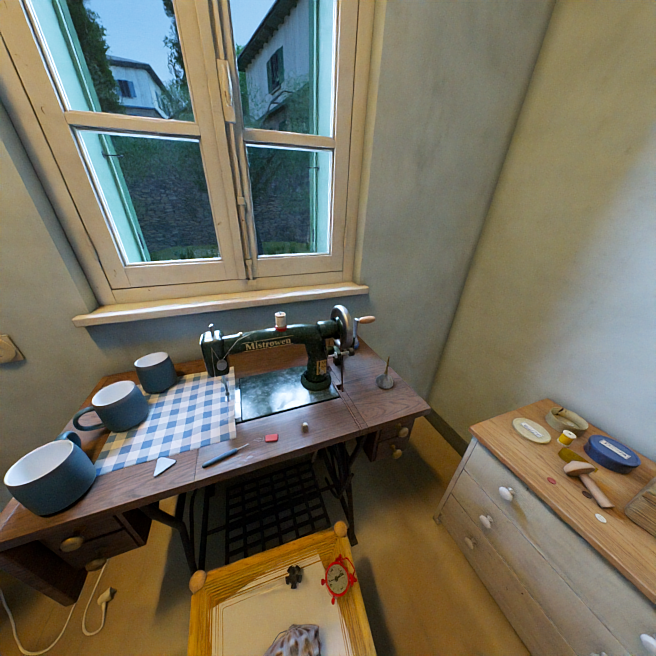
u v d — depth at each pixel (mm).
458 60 688
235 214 720
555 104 737
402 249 921
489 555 774
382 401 658
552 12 713
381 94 663
